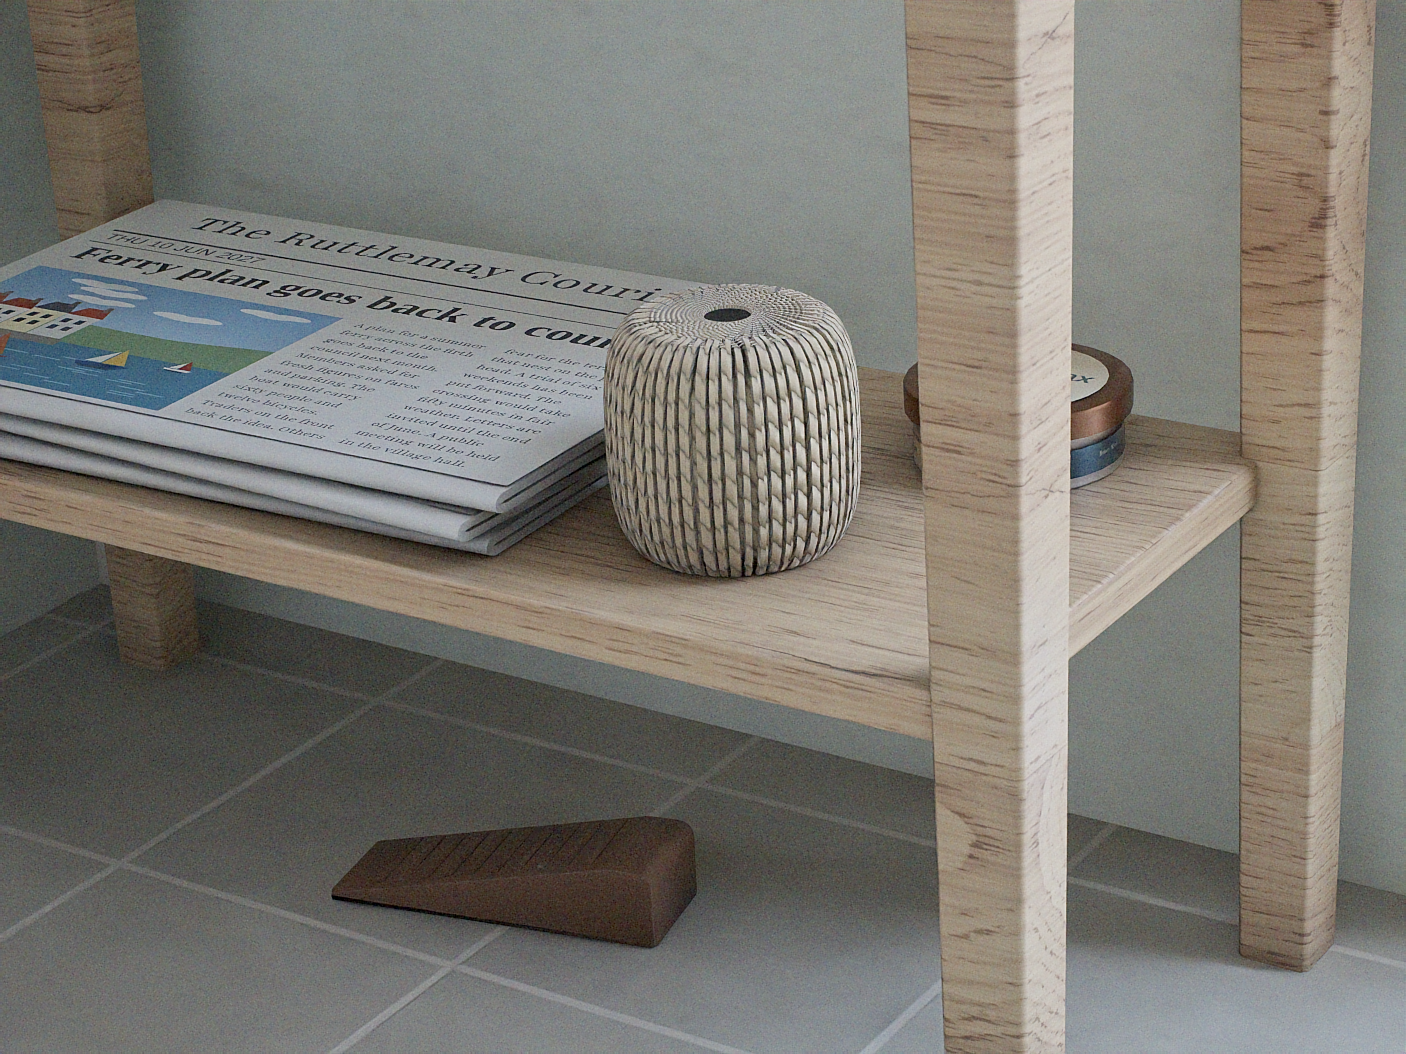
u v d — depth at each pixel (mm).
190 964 1144
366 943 1151
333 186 1305
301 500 1020
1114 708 1187
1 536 1394
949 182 831
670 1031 1089
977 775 895
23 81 1358
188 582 1366
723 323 970
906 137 1150
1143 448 1056
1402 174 1053
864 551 991
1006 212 825
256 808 1248
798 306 980
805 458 962
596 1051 1080
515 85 1237
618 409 970
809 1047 1076
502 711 1315
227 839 1227
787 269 1198
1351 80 991
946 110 824
